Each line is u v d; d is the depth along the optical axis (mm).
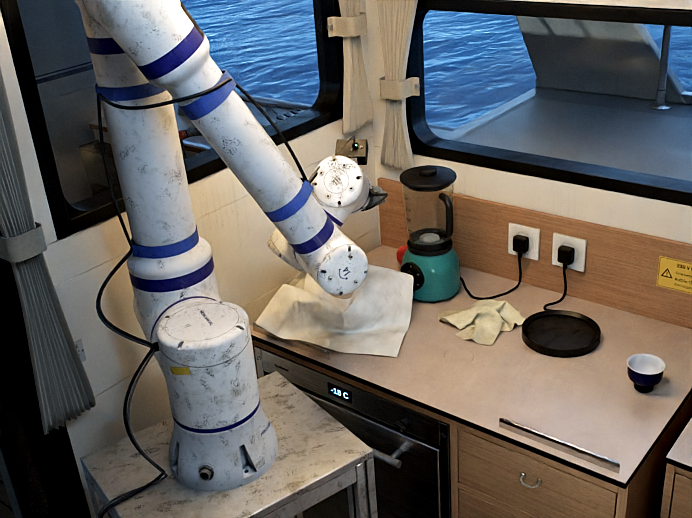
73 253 1599
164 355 1385
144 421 1846
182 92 1272
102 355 1711
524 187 2028
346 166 1579
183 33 1222
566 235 1977
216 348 1356
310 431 1583
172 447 1492
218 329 1389
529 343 1844
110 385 1746
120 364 1754
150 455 1552
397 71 2086
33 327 1531
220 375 1379
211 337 1367
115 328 1435
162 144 1409
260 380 1748
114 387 1756
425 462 1782
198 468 1444
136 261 1507
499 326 1917
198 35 1247
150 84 1362
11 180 1430
